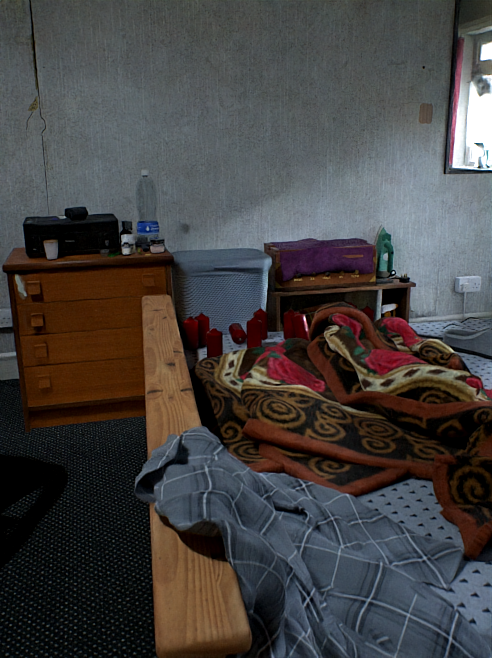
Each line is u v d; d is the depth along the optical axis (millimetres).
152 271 2541
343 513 1115
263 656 764
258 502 924
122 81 2959
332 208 3390
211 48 3018
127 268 2513
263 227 3322
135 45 2930
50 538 1878
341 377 1616
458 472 1101
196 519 841
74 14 2832
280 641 770
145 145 3062
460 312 3768
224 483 905
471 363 1893
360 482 1207
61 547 1835
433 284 3670
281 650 776
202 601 727
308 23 3099
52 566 1751
